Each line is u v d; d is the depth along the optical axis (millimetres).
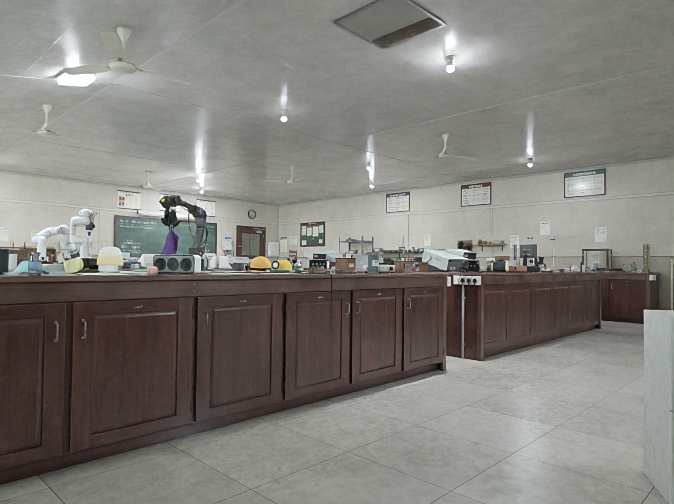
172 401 2566
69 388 2233
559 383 4026
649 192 9090
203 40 4487
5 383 2038
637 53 4645
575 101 6006
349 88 5660
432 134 7592
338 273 3666
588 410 3273
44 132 6077
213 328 2748
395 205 13225
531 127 7145
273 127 7296
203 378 2698
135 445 2492
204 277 2703
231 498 1984
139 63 5004
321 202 15270
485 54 4708
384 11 3923
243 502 1952
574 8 3853
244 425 2882
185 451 2473
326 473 2233
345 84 5536
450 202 12045
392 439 2681
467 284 5005
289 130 7466
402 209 13057
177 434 2656
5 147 8733
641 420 3072
